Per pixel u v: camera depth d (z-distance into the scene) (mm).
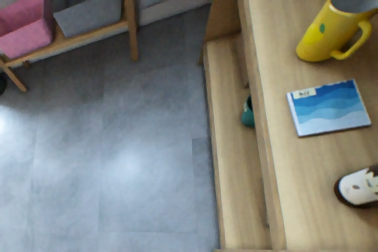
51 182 1144
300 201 378
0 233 1196
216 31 826
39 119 1281
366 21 333
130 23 927
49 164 1176
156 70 1059
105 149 1066
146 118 1020
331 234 353
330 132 384
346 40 372
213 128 782
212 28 816
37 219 1124
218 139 767
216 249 755
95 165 1066
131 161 999
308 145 392
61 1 1000
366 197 315
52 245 1055
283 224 380
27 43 1066
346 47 404
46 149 1208
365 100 376
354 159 364
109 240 953
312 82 412
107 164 1043
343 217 352
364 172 312
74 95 1221
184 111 958
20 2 1047
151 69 1070
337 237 350
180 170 907
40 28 988
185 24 1056
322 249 353
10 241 1157
